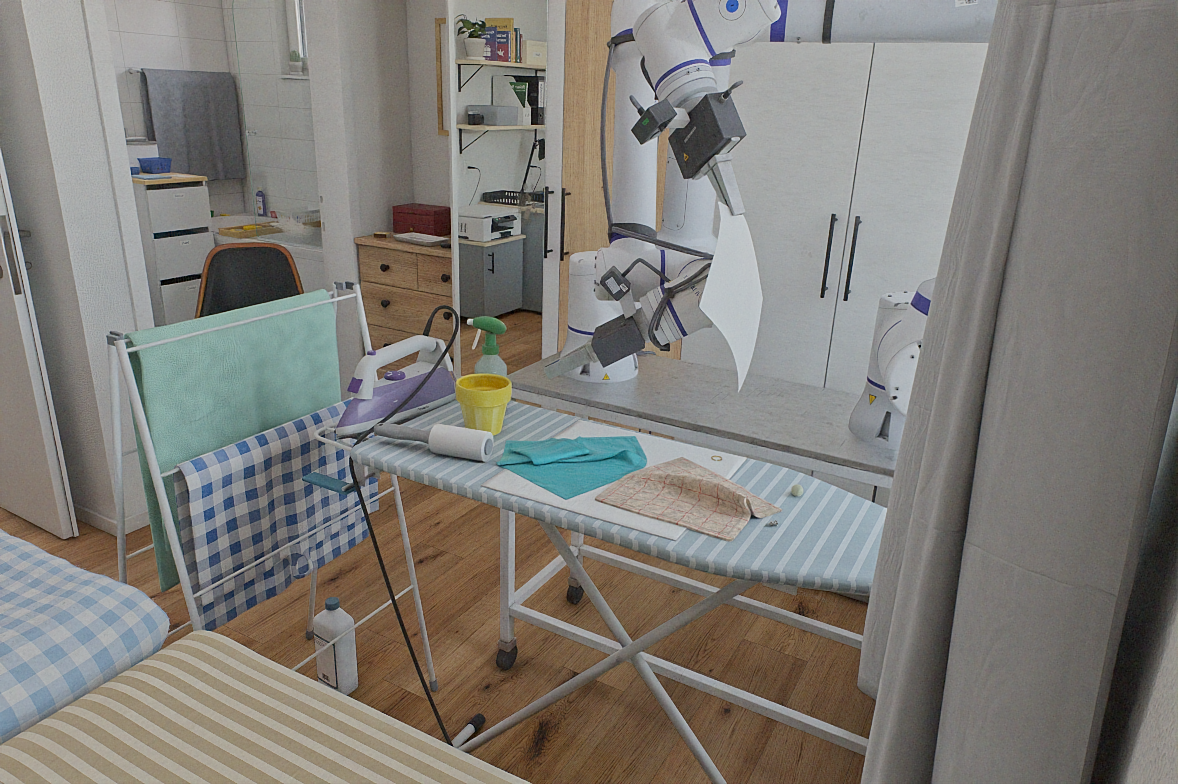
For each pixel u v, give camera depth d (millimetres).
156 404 1557
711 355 2598
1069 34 510
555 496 1314
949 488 622
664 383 1988
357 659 2285
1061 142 523
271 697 1241
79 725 1182
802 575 1130
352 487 1499
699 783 1914
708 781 1921
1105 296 520
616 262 1525
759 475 1417
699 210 1844
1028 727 609
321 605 2516
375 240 3447
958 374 606
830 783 1929
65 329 2671
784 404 1877
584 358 1489
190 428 1624
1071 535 561
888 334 1555
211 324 1640
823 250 2335
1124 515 538
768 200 2373
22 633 1316
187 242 5023
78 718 1197
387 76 3515
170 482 1616
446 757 1137
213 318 1650
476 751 1983
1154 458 541
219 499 1616
